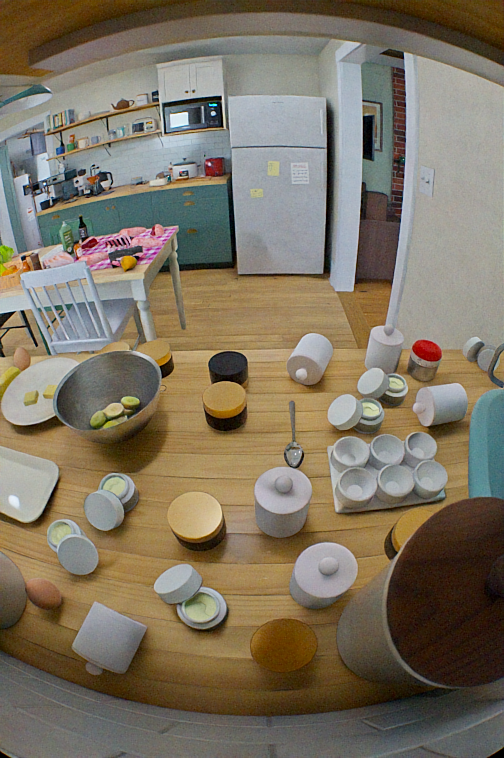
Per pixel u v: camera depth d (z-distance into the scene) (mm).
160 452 498
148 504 427
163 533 393
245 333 2368
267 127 2177
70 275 1309
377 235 2630
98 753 56
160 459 487
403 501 401
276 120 2133
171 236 1868
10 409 552
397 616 144
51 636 255
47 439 513
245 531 396
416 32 78
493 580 128
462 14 52
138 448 503
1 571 264
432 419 475
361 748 79
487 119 529
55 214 2755
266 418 545
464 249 847
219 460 485
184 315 2382
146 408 465
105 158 2908
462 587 146
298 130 2181
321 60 2080
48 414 544
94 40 85
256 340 2299
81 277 1326
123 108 2408
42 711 85
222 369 573
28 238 4162
